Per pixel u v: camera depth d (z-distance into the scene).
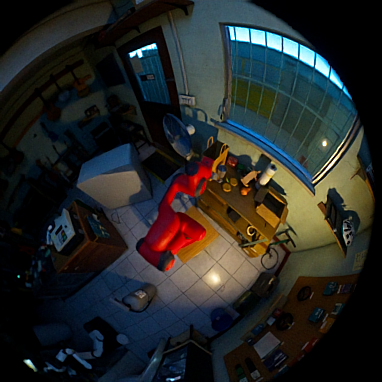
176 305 1.211
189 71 0.657
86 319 1.215
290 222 0.827
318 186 0.382
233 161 1.016
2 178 1.195
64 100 1.479
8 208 1.589
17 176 1.577
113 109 1.886
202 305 1.135
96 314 1.267
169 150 2.150
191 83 0.762
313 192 0.429
